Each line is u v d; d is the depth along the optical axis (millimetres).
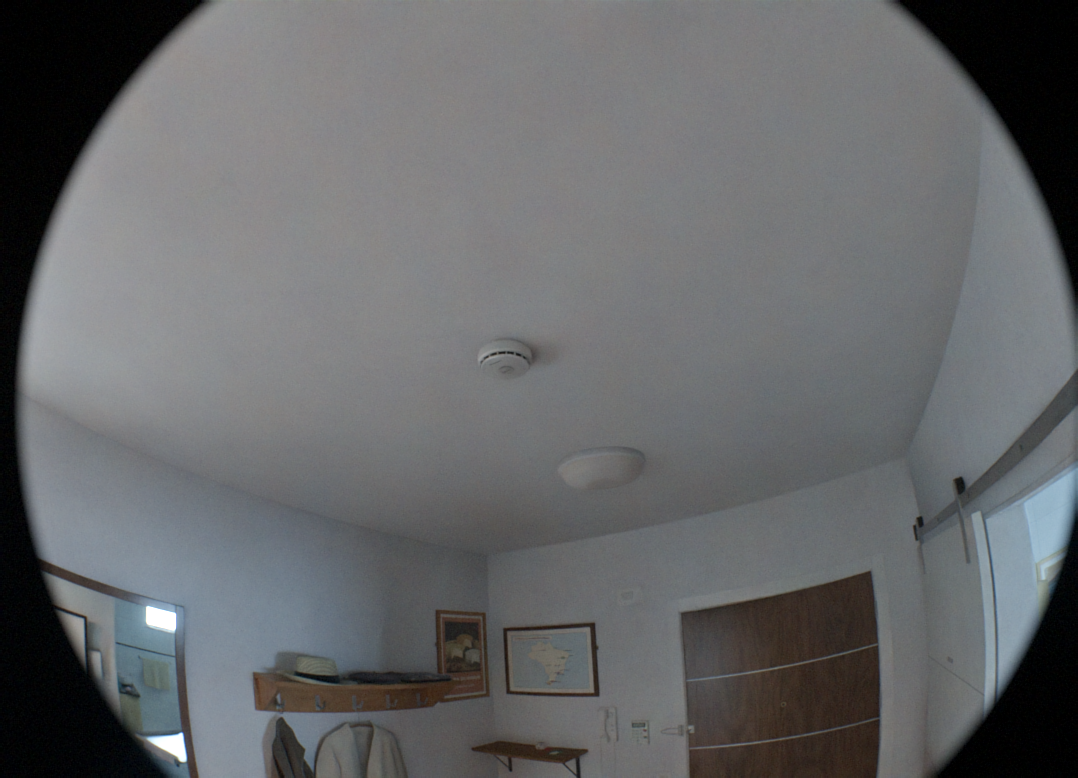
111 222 487
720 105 480
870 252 702
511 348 909
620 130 524
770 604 2028
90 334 718
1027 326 496
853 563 1858
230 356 891
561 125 516
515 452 1452
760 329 928
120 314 691
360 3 329
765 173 575
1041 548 1228
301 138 479
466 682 2480
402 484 1688
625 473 1485
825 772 1472
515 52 419
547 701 2435
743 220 661
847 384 1167
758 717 1810
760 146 533
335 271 715
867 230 654
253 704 1400
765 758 1684
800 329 928
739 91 457
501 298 818
